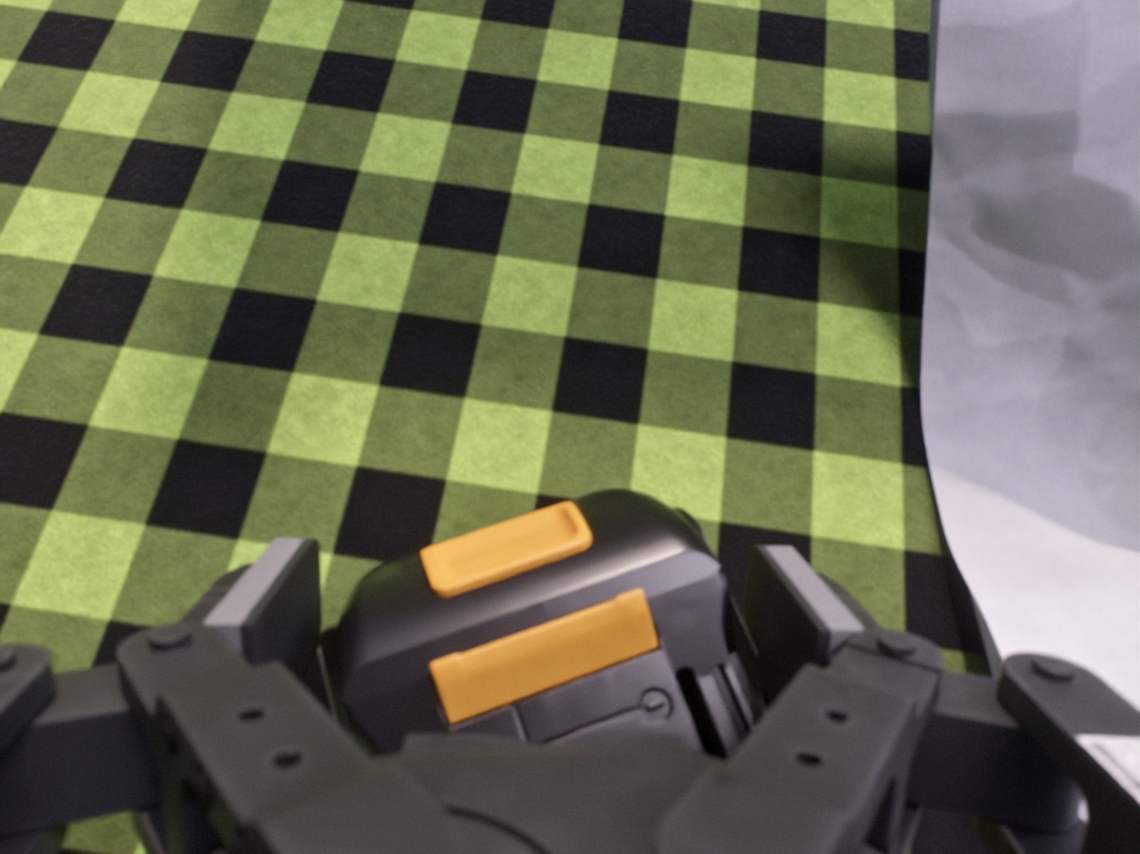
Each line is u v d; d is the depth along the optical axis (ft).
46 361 0.625
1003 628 0.528
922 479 0.615
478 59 0.771
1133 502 0.609
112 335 0.637
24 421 0.605
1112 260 0.567
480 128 0.737
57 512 0.578
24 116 0.721
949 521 0.590
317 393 0.624
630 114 0.751
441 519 0.587
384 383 0.629
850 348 0.659
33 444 0.598
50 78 0.740
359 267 0.671
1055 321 0.600
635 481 0.605
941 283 0.619
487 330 0.652
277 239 0.679
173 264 0.665
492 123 0.740
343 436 0.610
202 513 0.582
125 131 0.719
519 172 0.718
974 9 0.540
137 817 0.334
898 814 0.301
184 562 0.567
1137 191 0.545
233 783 0.230
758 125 0.752
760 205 0.715
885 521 0.600
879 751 0.257
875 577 0.583
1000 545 0.582
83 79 0.741
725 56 0.786
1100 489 0.612
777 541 0.591
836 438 0.626
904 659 0.351
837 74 0.783
